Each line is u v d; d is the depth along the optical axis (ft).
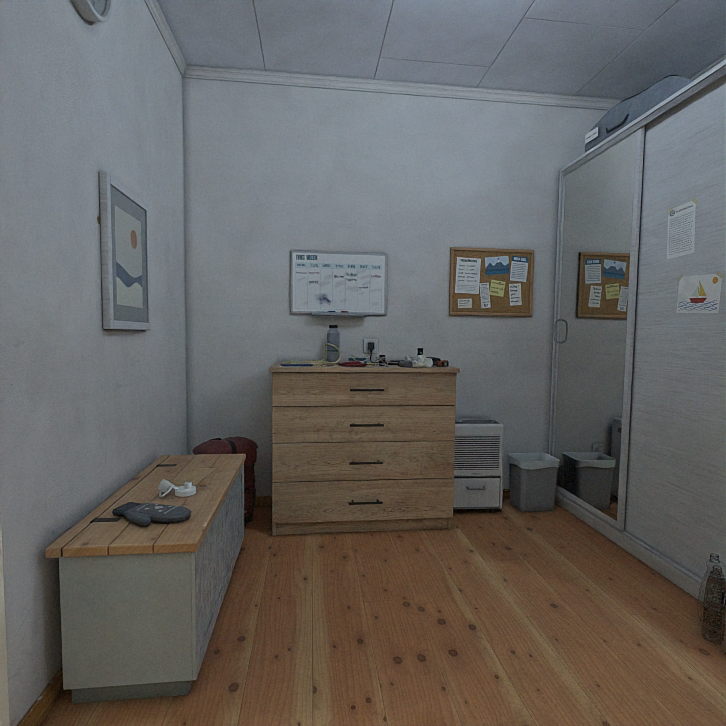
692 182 6.292
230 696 4.368
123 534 4.342
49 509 4.242
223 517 5.696
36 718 3.994
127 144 5.992
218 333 8.909
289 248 8.958
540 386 9.763
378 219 9.122
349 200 9.030
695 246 6.238
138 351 6.407
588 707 4.295
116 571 4.163
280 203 8.880
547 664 4.853
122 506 4.848
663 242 6.806
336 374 7.728
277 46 7.860
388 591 6.198
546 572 6.757
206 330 8.879
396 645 5.119
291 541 7.657
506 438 9.753
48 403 4.218
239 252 8.852
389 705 4.287
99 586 4.154
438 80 8.837
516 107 9.294
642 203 7.242
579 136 9.490
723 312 5.809
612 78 8.691
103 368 5.331
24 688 3.883
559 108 9.400
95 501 5.148
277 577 6.518
